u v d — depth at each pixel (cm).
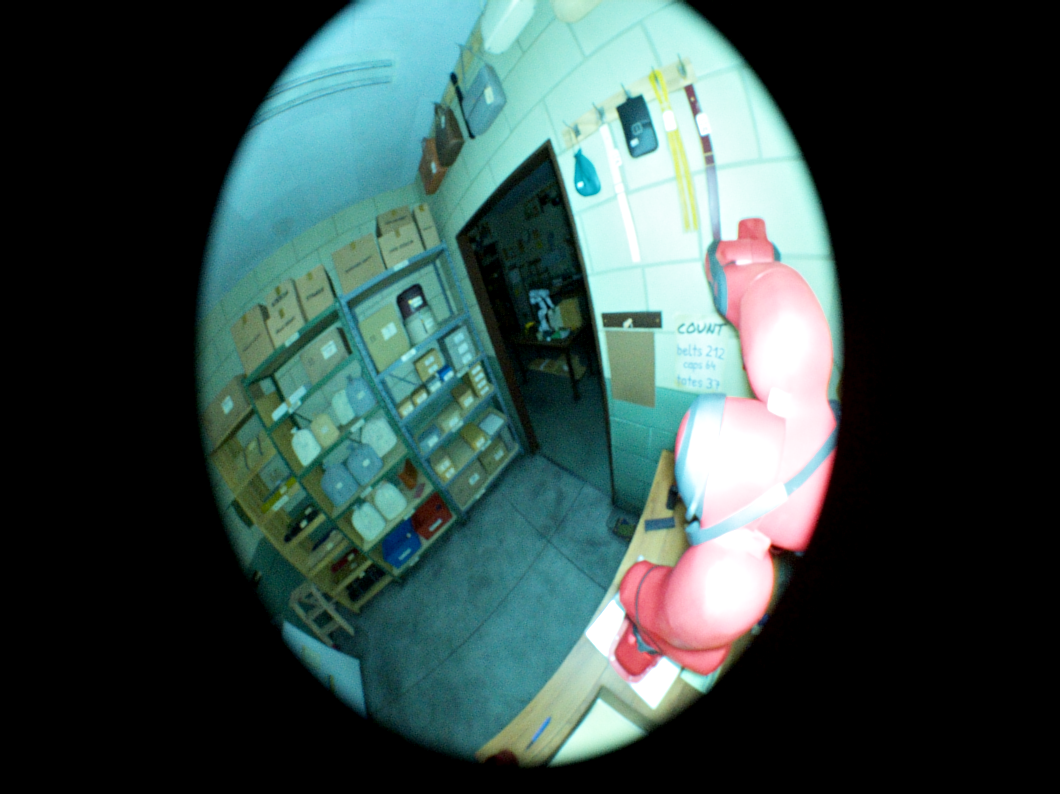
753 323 10.7
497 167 85.8
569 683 25.9
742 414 10.4
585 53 33.8
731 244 23.4
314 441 97.1
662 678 16.3
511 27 33.8
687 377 60.9
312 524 85.0
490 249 586.6
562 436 225.5
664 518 52.3
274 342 72.4
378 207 142.7
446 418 167.7
